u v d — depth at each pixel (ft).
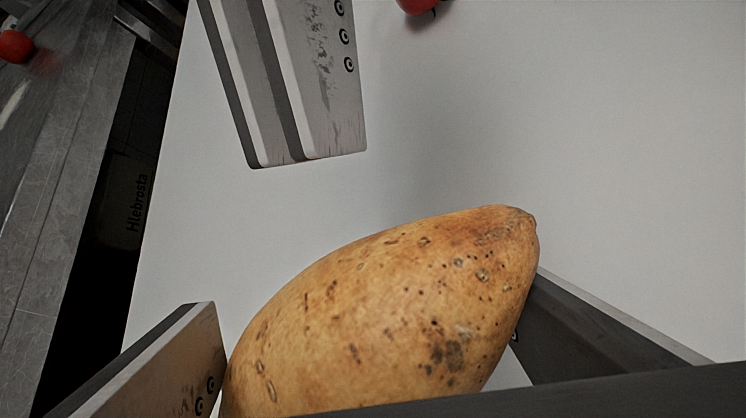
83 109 2.077
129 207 3.202
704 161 0.812
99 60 2.259
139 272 1.780
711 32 0.899
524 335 0.275
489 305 0.223
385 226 1.168
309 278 0.266
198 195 1.767
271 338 0.253
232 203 1.610
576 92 1.013
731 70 0.850
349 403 0.217
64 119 1.877
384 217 1.182
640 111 0.914
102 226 2.995
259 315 0.286
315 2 0.267
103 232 2.980
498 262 0.229
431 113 1.239
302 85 0.248
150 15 2.827
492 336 0.225
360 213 1.237
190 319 0.263
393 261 0.236
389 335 0.216
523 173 1.006
